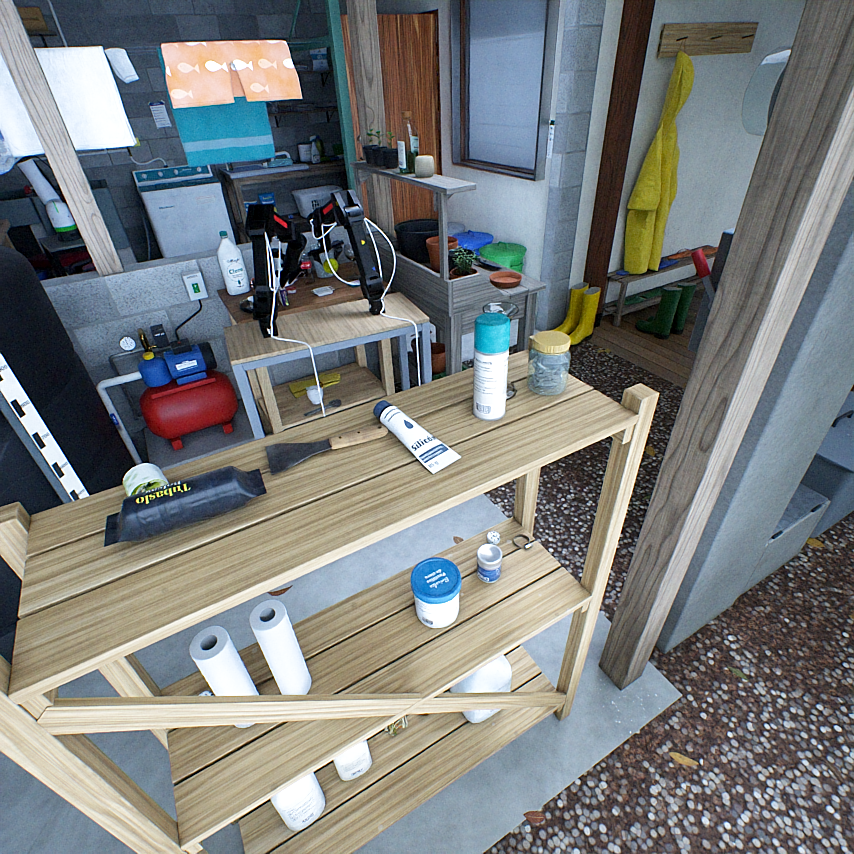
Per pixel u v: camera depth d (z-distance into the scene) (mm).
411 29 3856
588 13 2649
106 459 1781
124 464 1905
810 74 676
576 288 3580
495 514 2259
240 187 5836
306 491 725
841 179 735
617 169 3127
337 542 643
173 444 2350
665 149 3273
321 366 2912
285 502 709
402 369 2324
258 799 853
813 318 964
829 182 723
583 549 2074
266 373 2261
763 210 781
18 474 1431
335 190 5920
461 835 1320
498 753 1473
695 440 1034
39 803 1425
